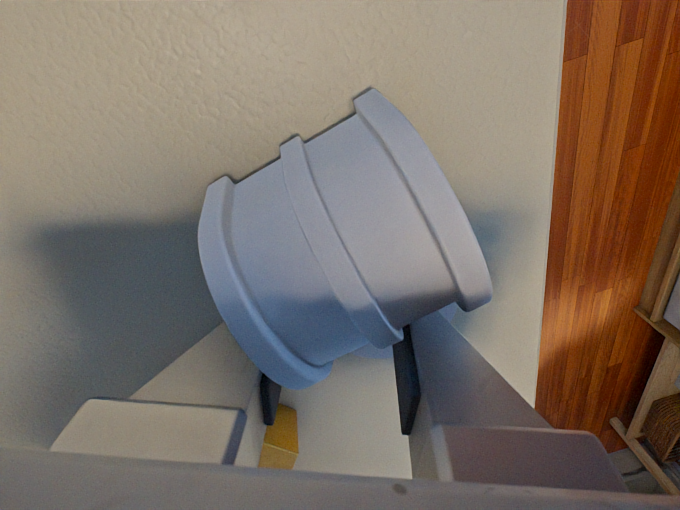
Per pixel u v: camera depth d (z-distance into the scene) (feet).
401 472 0.585
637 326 4.791
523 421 0.196
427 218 0.175
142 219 0.275
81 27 0.205
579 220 3.594
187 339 0.351
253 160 0.263
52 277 0.291
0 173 0.241
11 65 0.209
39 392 0.360
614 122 3.046
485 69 0.253
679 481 6.366
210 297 0.327
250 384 0.209
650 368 5.476
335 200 0.195
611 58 2.738
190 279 0.313
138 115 0.235
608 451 7.041
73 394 0.369
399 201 0.185
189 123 0.243
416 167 0.176
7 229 0.263
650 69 2.834
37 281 0.291
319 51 0.231
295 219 0.199
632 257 4.020
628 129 3.105
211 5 0.209
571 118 2.965
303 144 0.246
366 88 0.248
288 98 0.244
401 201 0.185
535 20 0.240
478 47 0.244
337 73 0.240
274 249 0.198
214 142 0.252
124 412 0.178
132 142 0.244
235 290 0.190
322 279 0.193
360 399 0.452
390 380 0.440
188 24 0.212
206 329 0.347
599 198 3.478
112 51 0.214
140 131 0.241
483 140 0.283
